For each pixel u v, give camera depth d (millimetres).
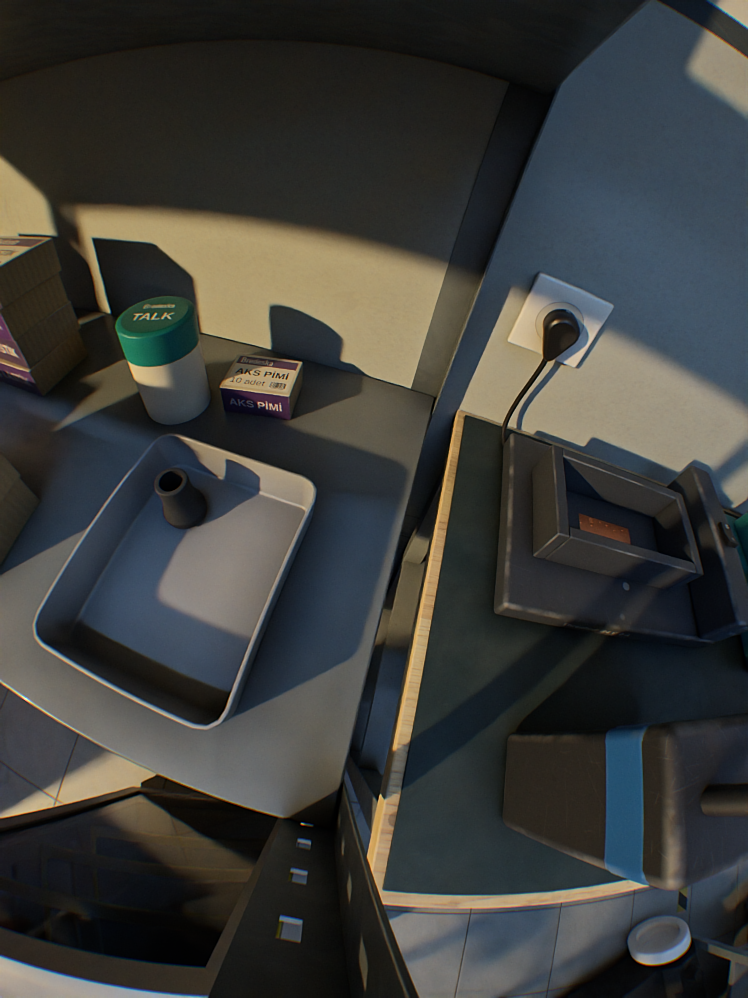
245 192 278
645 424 429
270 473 288
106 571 224
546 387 418
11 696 587
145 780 633
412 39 131
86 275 350
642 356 359
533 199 262
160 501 273
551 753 184
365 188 273
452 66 184
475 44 116
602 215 259
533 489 363
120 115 198
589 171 232
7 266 187
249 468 288
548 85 156
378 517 329
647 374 374
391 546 316
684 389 377
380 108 216
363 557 303
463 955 539
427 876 172
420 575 715
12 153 195
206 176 263
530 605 289
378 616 276
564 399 426
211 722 177
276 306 383
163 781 650
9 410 266
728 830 90
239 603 248
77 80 156
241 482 302
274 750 198
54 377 299
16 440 252
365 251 323
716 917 612
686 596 340
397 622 646
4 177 216
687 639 310
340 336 407
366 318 384
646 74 158
